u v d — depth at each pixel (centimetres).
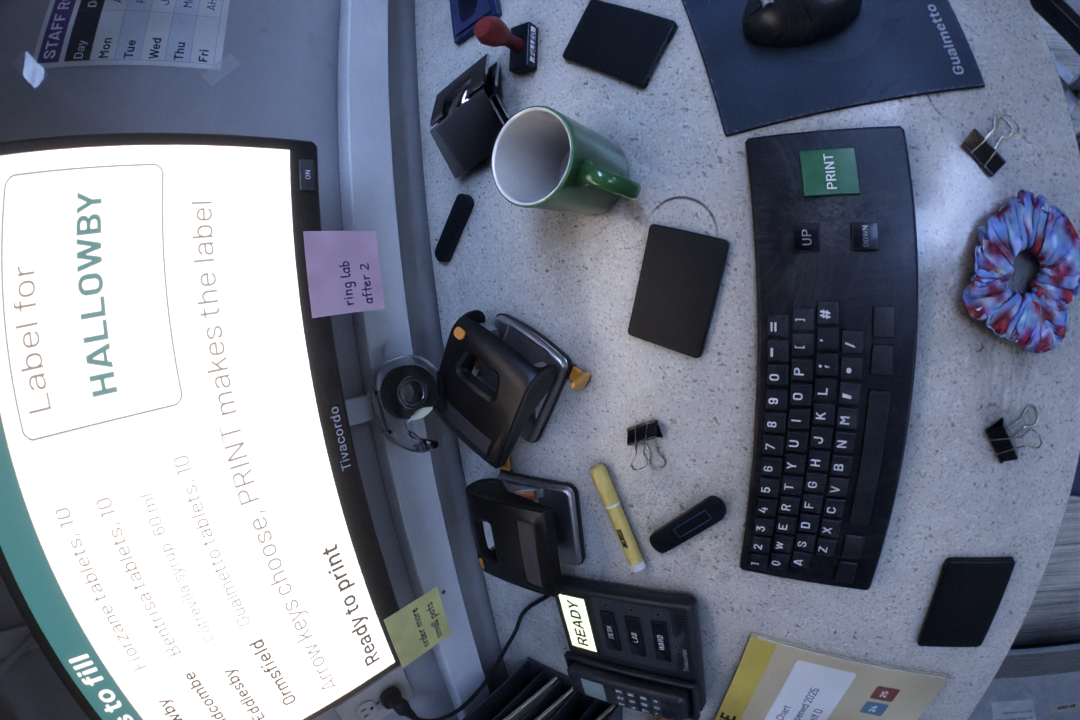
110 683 14.2
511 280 45.7
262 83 34.4
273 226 28.7
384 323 45.3
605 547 44.1
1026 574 17.5
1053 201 14.8
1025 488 18.3
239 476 26.2
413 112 51.0
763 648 33.3
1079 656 30.2
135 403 20.4
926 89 19.2
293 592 28.4
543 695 50.6
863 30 20.7
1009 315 17.6
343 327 44.3
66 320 16.4
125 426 19.7
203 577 22.7
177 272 22.9
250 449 27.1
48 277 15.1
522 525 40.4
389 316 45.8
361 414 43.9
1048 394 17.0
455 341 41.9
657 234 34.4
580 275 40.4
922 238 22.3
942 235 21.3
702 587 37.5
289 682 26.2
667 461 38.1
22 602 10.7
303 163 30.1
